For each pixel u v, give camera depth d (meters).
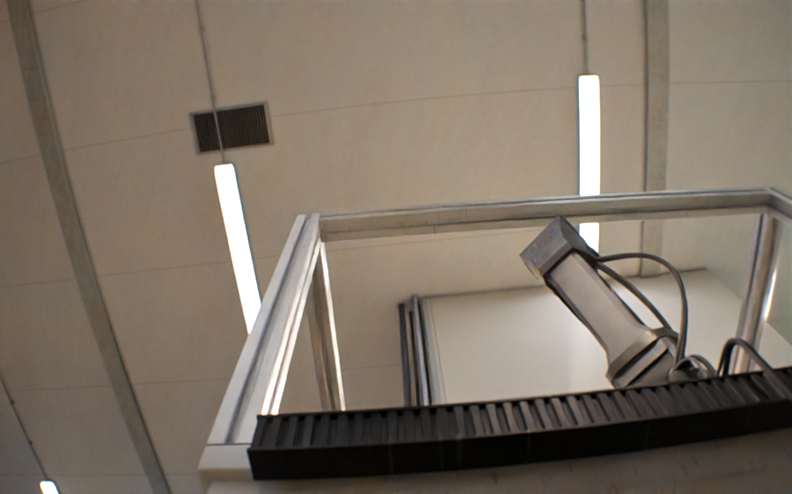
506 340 4.380
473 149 4.655
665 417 0.407
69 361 5.506
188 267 5.088
